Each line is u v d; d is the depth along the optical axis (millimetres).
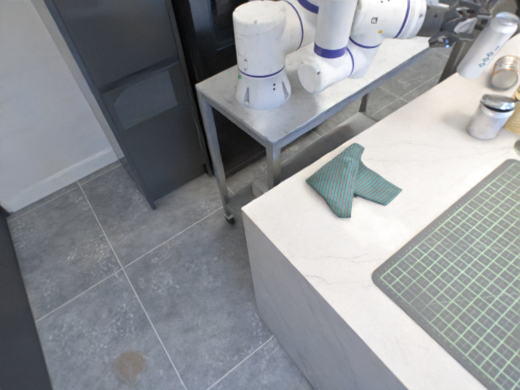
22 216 2133
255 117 1085
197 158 2033
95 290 1764
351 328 684
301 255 796
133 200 2145
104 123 1712
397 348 651
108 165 2373
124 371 1499
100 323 1649
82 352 1567
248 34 933
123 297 1727
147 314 1660
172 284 1753
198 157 2032
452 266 745
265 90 1066
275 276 970
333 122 2475
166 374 1479
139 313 1666
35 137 1965
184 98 1698
